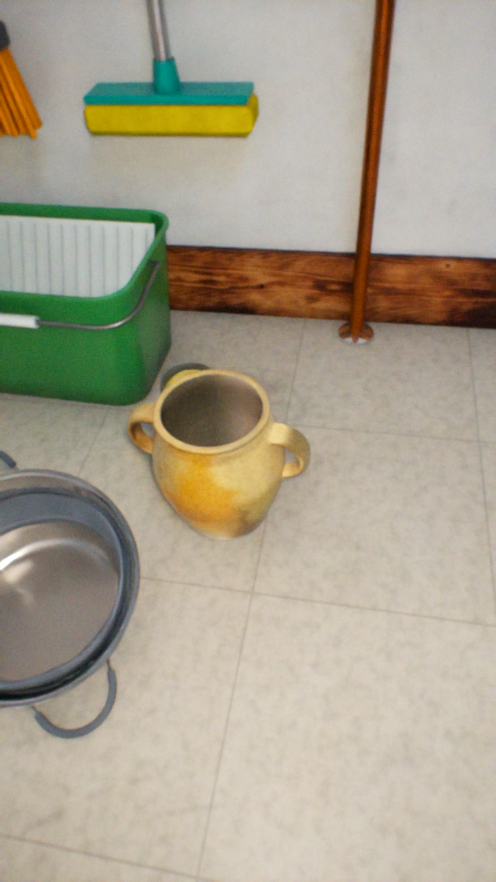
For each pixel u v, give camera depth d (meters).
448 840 0.583
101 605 0.773
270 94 0.885
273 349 1.101
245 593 0.773
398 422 0.960
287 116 0.904
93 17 0.852
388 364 1.055
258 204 1.017
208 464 0.692
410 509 0.845
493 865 0.567
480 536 0.809
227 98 0.813
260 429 0.696
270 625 0.742
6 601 0.785
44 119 0.974
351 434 0.948
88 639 0.742
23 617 0.768
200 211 1.045
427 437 0.934
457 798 0.606
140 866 0.583
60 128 0.980
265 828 0.598
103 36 0.867
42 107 0.960
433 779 0.618
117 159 1.002
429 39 0.800
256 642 0.728
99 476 0.921
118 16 0.845
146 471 0.922
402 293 1.079
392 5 0.728
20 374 1.003
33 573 0.811
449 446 0.919
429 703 0.669
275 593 0.770
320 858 0.579
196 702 0.685
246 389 0.768
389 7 0.728
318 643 0.723
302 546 0.815
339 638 0.725
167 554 0.819
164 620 0.755
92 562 0.817
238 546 0.821
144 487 0.901
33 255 1.027
